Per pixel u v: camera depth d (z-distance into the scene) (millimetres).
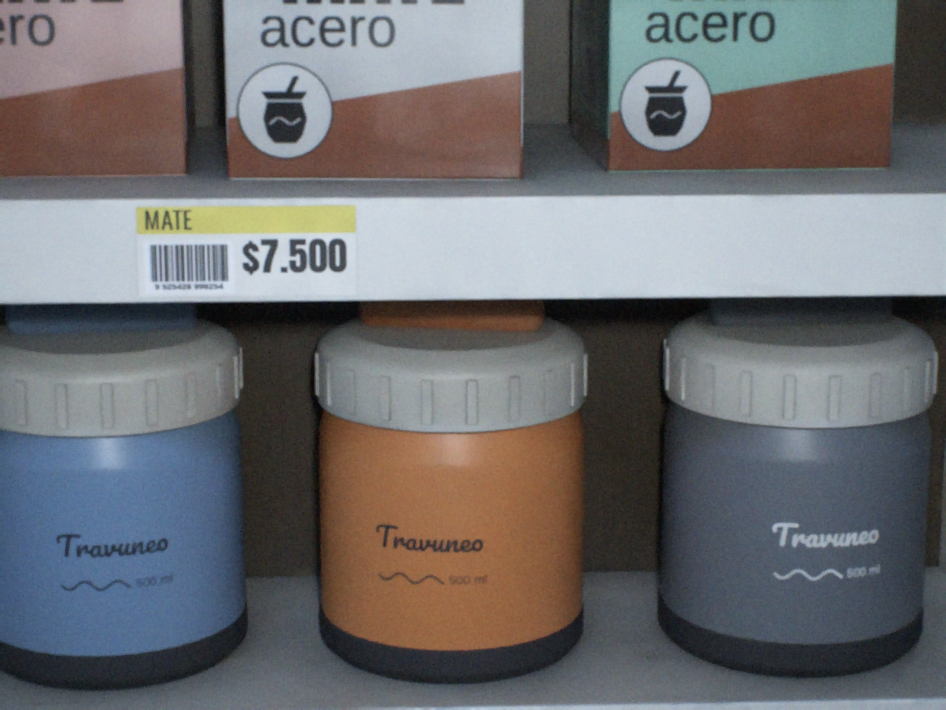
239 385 760
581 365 756
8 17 676
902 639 766
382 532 741
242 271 602
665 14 690
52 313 751
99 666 739
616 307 847
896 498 749
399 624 746
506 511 737
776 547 744
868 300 768
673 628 781
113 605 735
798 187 671
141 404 722
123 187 670
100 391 717
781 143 703
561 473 750
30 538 733
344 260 603
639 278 608
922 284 613
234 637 771
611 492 865
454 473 730
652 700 738
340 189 666
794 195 605
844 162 706
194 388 732
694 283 609
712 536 756
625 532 869
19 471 729
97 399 718
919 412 751
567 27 821
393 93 677
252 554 863
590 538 869
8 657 750
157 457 730
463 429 726
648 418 858
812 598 746
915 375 744
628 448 861
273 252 601
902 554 757
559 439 748
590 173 700
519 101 677
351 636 759
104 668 739
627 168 700
